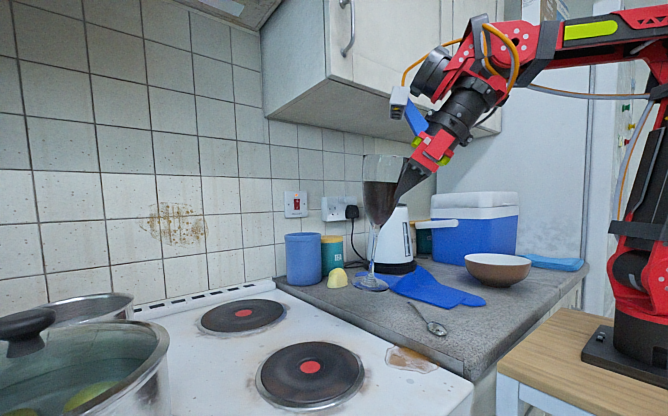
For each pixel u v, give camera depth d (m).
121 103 0.599
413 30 0.720
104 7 0.574
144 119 0.626
